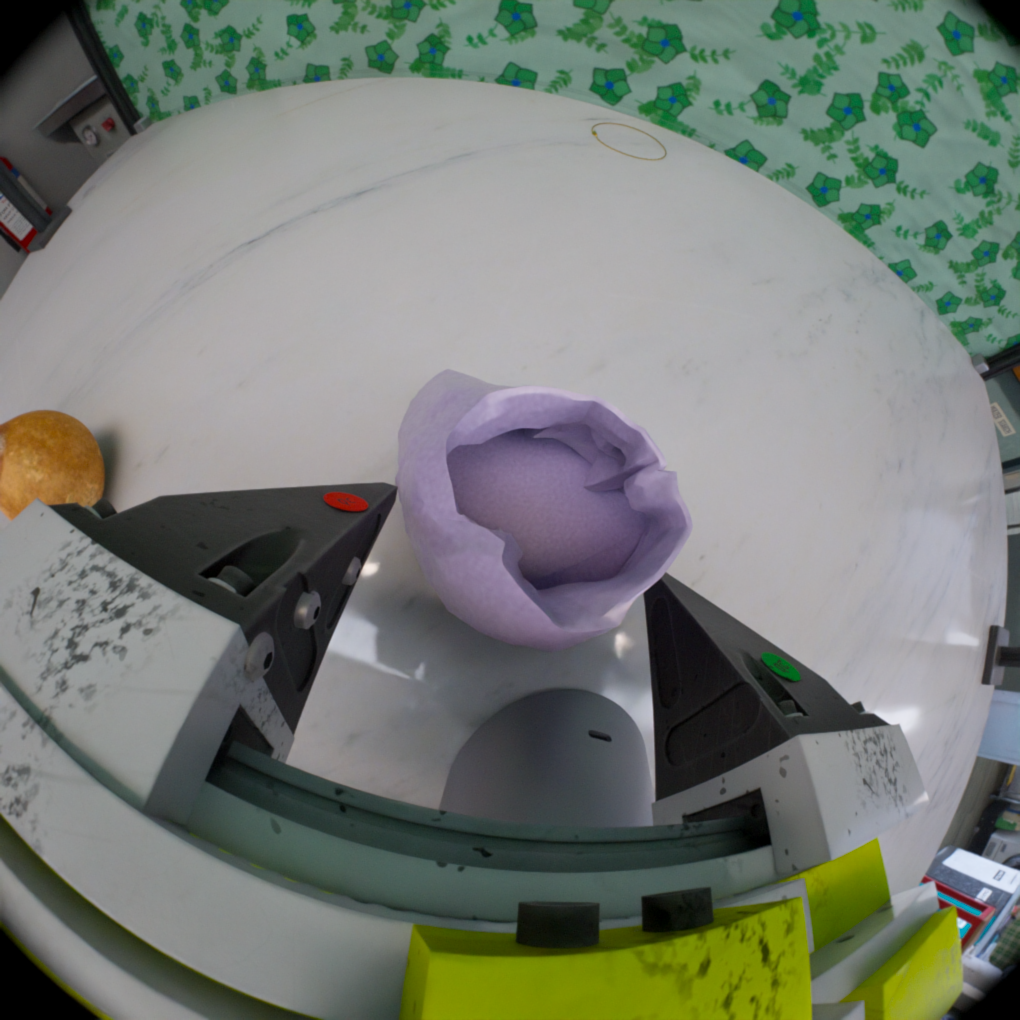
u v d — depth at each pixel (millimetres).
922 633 157
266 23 107
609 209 178
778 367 171
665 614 89
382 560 131
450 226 162
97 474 102
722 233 188
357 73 191
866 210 193
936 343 222
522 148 184
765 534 151
